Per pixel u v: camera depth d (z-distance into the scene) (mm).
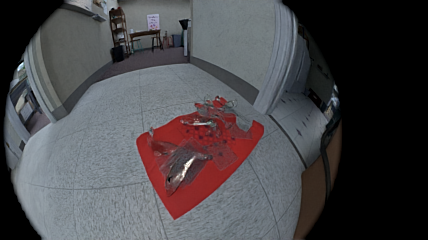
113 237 138
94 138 355
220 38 492
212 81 671
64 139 356
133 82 709
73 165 268
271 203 163
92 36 703
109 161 290
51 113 418
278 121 388
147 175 264
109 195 219
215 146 304
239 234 134
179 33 3103
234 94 548
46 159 261
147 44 3202
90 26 554
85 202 190
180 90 569
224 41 477
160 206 209
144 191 234
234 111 435
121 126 393
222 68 623
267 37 195
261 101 399
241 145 296
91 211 176
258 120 393
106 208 192
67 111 501
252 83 432
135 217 187
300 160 216
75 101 606
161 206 209
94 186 230
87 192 213
